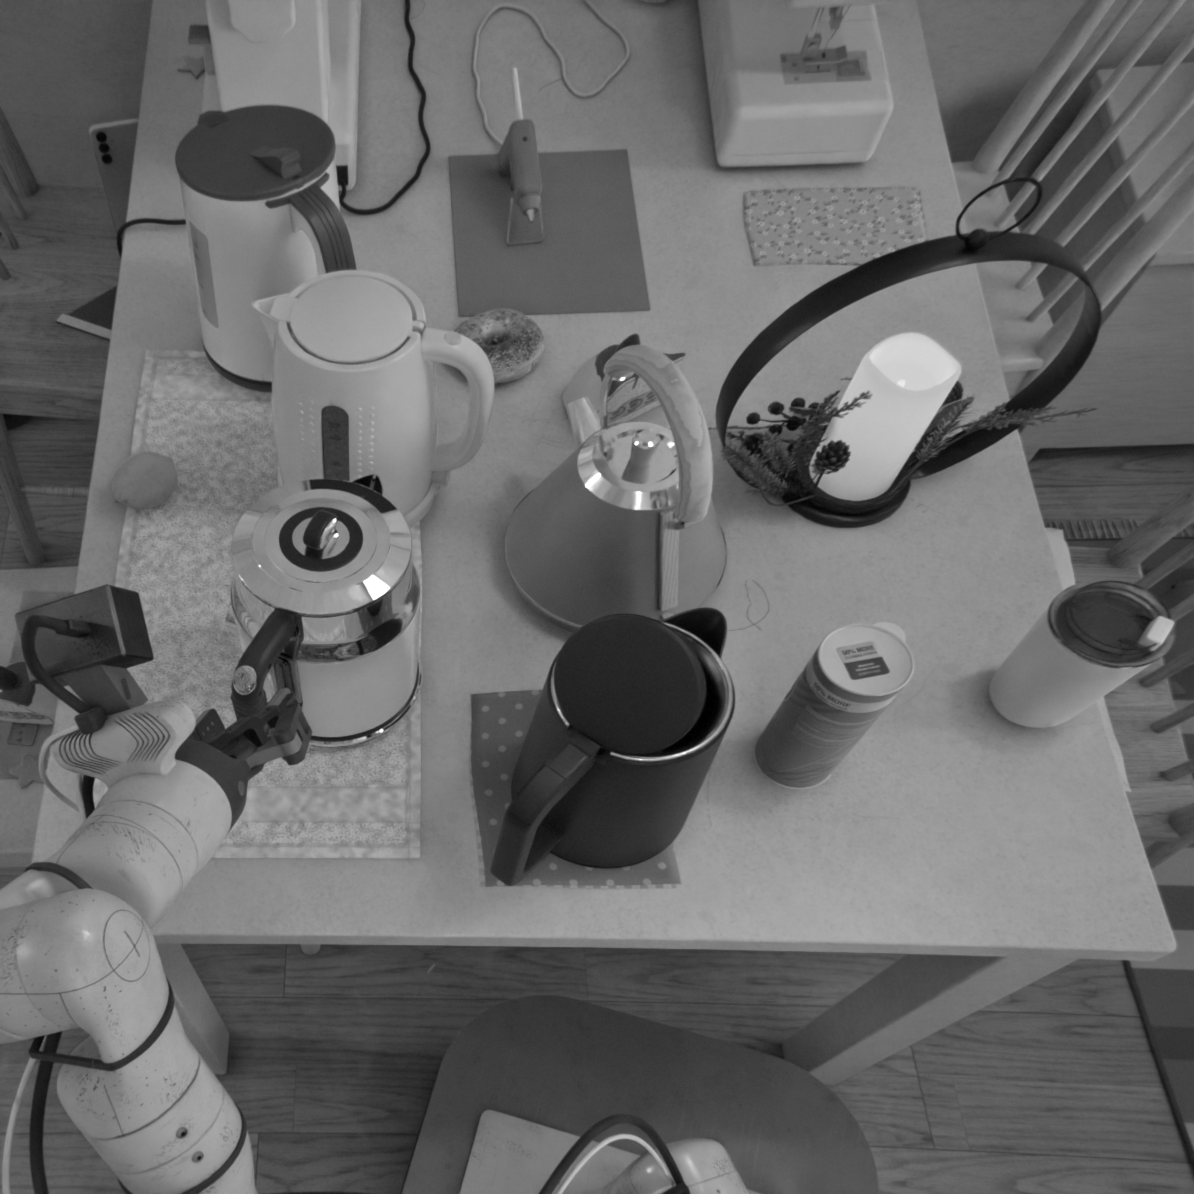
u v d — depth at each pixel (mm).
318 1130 1646
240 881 1030
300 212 1075
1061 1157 1632
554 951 1759
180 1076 629
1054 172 2027
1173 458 2164
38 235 1802
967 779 1070
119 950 586
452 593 1166
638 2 1569
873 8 1431
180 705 717
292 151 1066
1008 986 1183
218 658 1129
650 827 959
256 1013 1720
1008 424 1167
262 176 1079
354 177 1400
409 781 1068
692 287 1350
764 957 1754
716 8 1453
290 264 1138
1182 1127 1646
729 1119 1362
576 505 1053
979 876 1028
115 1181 1619
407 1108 1658
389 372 1009
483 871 1032
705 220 1396
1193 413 2046
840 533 1194
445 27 1554
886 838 1045
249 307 1177
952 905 1017
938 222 1386
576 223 1395
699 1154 1024
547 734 905
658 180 1427
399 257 1377
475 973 1744
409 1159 1628
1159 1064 1683
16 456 2196
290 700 862
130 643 706
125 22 1899
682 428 941
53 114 2034
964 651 1130
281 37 1235
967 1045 1697
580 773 862
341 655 943
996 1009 1720
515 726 1097
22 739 1411
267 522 926
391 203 1410
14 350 1699
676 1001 1724
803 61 1372
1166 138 1846
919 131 1453
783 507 1210
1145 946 1001
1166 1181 1621
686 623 920
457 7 1571
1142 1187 1617
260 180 1076
